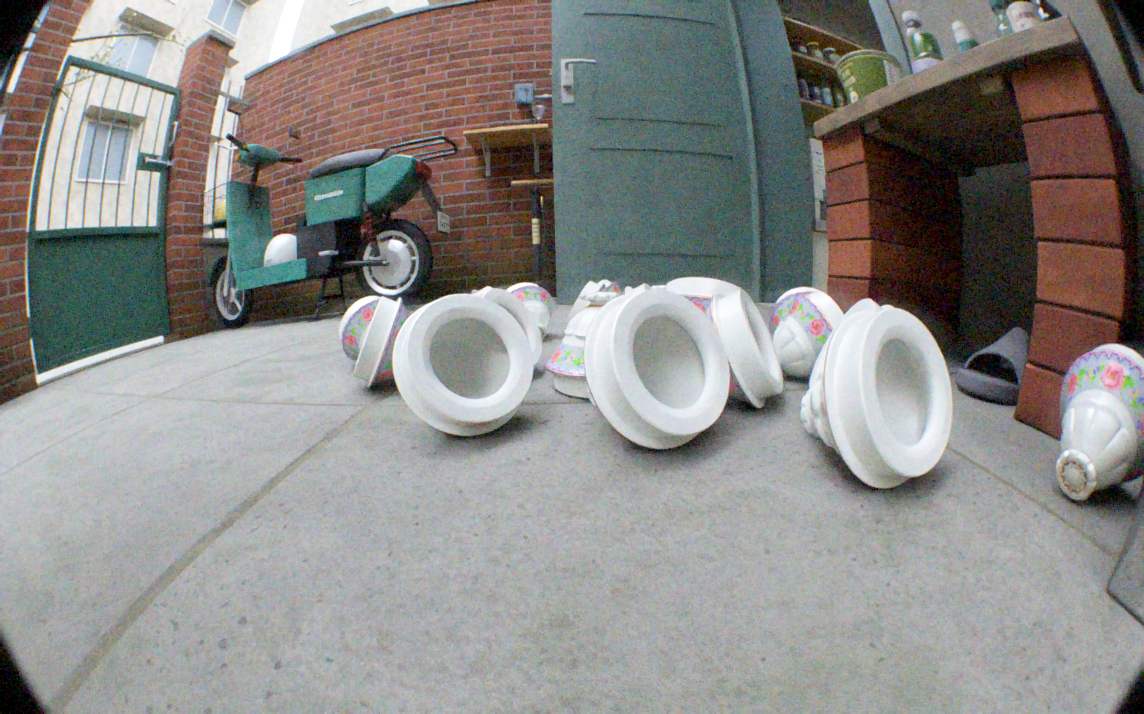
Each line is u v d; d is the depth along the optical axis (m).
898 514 0.136
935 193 0.400
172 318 1.147
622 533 0.160
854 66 0.352
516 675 0.086
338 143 1.594
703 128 1.235
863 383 0.149
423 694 0.074
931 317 0.456
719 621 0.104
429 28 1.446
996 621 0.050
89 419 0.195
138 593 0.056
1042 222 0.134
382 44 1.447
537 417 0.307
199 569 0.092
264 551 0.120
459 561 0.140
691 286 0.367
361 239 1.524
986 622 0.053
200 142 1.064
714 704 0.071
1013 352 0.233
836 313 0.321
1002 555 0.077
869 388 0.149
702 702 0.073
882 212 0.413
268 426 0.268
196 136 1.017
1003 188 0.303
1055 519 0.070
